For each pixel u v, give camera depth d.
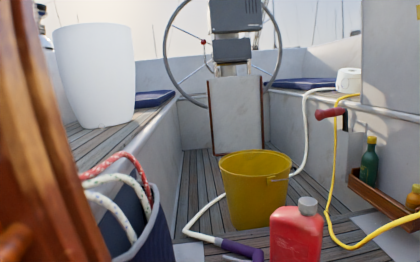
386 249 0.570
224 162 0.919
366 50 0.727
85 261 0.170
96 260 0.194
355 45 1.362
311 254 0.462
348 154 0.820
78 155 0.436
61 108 0.877
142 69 1.953
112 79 0.664
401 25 0.566
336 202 0.965
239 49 1.226
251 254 0.599
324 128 1.081
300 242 0.469
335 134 0.961
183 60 1.972
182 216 0.976
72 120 0.954
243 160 0.981
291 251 0.490
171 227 0.924
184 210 1.021
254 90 1.282
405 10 0.540
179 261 0.625
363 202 0.834
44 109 0.160
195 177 1.352
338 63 1.513
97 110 0.672
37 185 0.139
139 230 0.475
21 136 0.131
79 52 0.606
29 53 0.149
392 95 0.642
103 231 0.306
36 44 0.156
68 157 0.179
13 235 0.132
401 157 0.639
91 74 0.630
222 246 0.645
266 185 0.738
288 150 1.564
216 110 1.290
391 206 0.593
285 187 0.790
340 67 1.485
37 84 0.155
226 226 0.886
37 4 0.849
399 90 0.613
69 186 0.175
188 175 1.389
